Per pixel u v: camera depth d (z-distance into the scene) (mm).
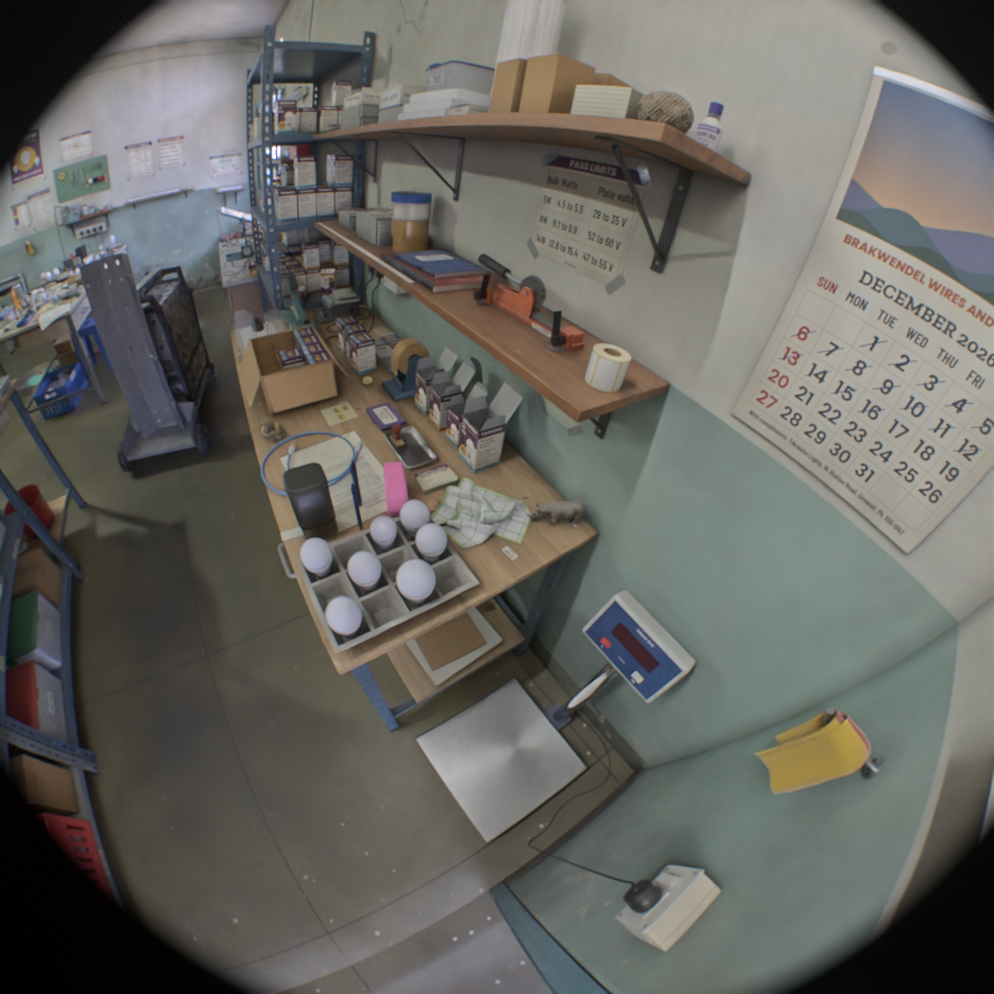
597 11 411
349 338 1165
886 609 420
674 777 800
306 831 827
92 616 1078
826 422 437
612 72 461
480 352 1057
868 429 393
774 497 538
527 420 989
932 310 286
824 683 523
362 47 918
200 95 2275
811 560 510
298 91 1563
